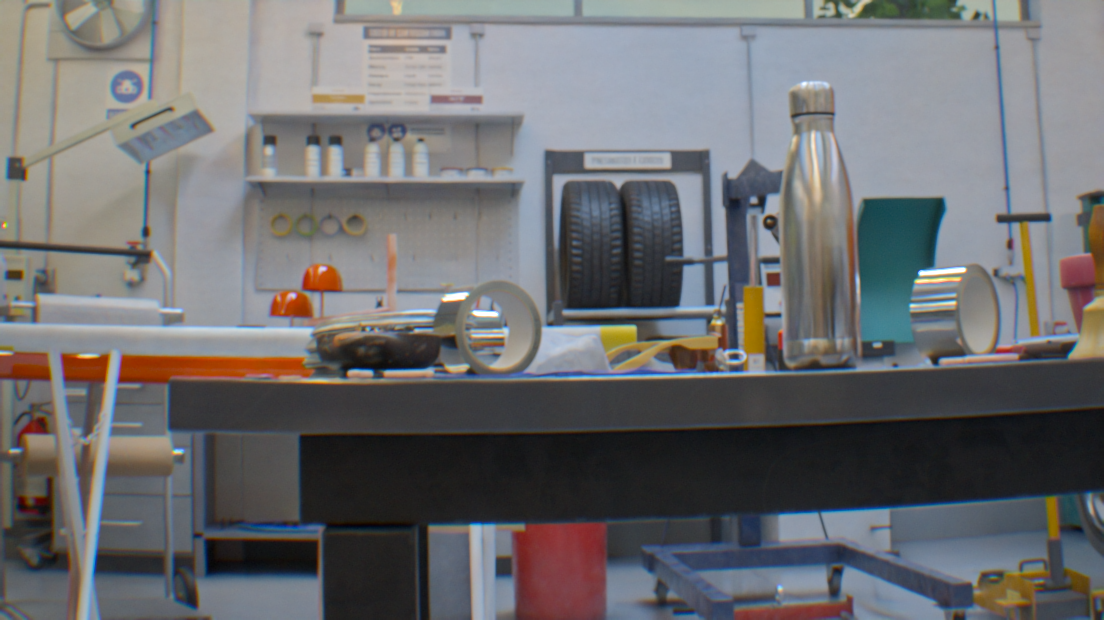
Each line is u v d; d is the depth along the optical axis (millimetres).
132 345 2892
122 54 6809
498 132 6990
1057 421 1331
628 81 7130
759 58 7244
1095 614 4027
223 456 6423
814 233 1313
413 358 1423
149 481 5751
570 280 6291
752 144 7121
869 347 6257
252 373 3514
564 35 7139
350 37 6997
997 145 7308
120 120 6412
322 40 6975
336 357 1415
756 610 4567
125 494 6216
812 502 1286
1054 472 1320
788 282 1319
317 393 1179
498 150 6971
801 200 1324
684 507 1270
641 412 1211
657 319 6532
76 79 6771
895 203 6912
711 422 1217
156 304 4387
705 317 6737
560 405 1204
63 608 3980
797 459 1293
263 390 1174
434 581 4562
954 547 6377
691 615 4765
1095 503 4758
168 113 6112
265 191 6779
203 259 6611
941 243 7156
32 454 4021
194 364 3504
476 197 6888
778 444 1294
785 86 7229
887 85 7301
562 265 6785
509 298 1535
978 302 1515
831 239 1312
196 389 1166
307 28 6979
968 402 1249
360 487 1237
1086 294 1754
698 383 1223
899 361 6996
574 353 1628
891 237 7035
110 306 4292
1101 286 1510
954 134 7290
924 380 1248
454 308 1493
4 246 4443
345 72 6956
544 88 7068
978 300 1515
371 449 1246
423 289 6777
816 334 1293
